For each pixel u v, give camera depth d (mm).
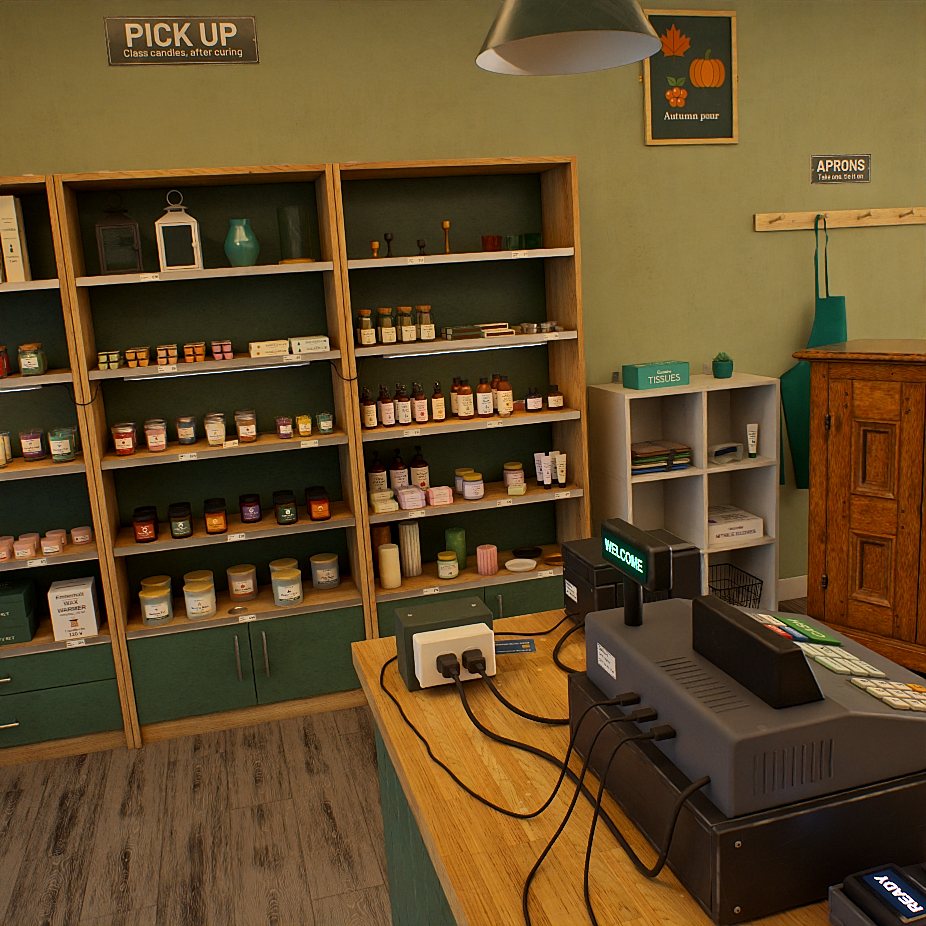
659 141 3554
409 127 3314
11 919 2276
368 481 3493
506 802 1054
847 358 3106
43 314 3091
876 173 3854
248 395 3319
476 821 1021
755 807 823
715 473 3888
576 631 1540
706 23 3529
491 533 3663
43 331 3100
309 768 2931
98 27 2991
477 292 3476
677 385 3498
